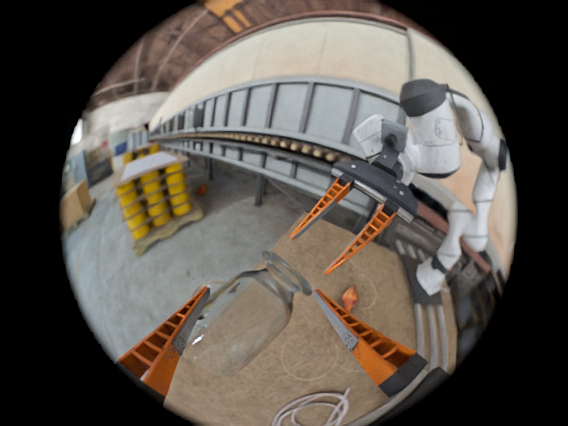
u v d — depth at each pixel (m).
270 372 0.138
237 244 1.261
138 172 0.599
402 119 0.643
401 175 0.143
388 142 0.117
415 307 0.258
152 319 0.383
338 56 0.594
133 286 0.467
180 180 1.050
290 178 1.481
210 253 1.087
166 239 1.027
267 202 2.047
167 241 1.013
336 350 0.192
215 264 1.009
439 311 0.195
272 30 0.542
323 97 0.952
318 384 0.113
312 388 0.103
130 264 0.590
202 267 0.943
